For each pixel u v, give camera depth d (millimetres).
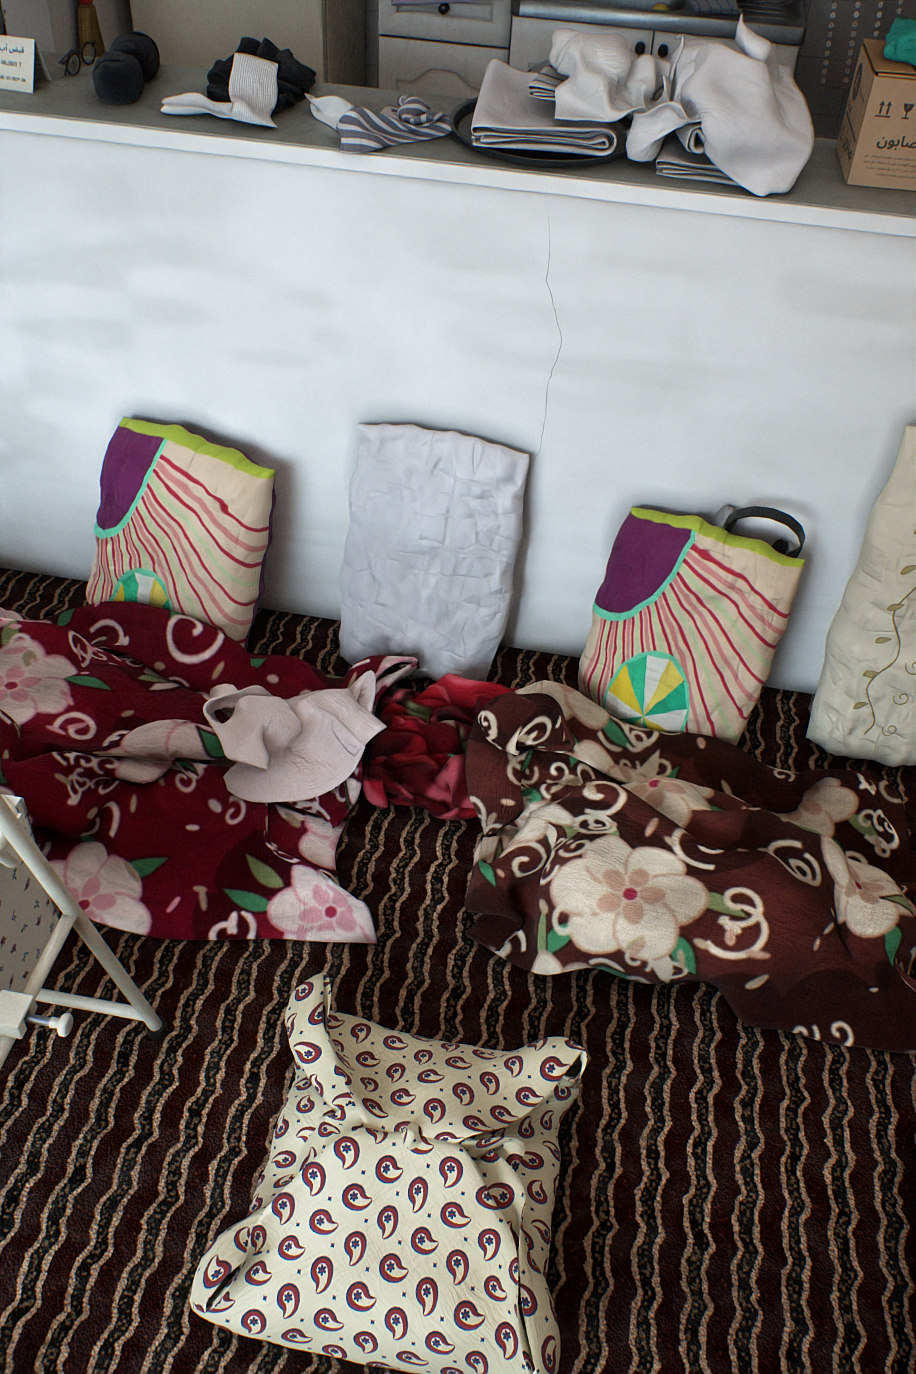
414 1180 1663
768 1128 1931
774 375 2199
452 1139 1683
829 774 2389
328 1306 1596
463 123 2167
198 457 2389
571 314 2190
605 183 2020
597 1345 1687
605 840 2099
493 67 2188
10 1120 1881
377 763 2387
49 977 2067
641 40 3433
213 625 2489
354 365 2336
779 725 2596
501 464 2346
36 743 2228
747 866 2044
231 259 2236
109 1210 1789
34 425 2564
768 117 1940
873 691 2379
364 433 2379
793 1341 1703
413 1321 1585
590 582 2579
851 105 2085
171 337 2366
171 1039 1994
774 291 2097
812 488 2337
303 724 2326
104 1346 1656
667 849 2048
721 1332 1707
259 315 2301
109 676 2370
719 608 2347
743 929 2009
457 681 2459
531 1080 1795
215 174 2135
